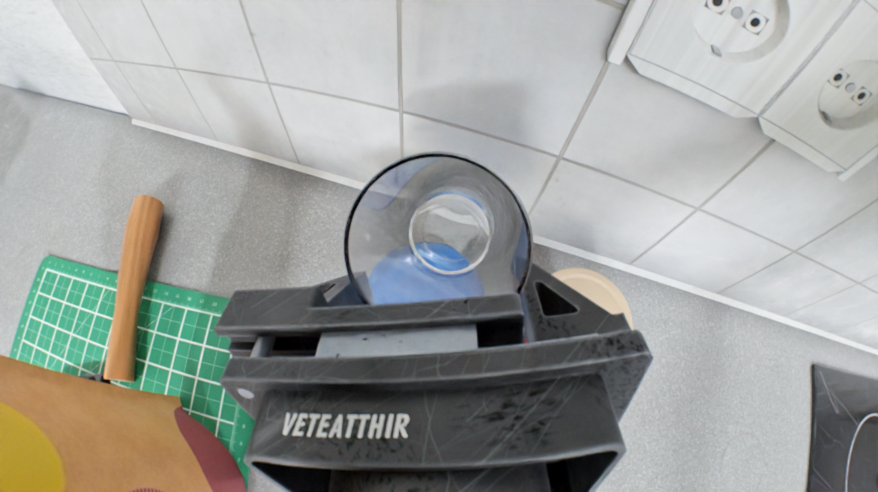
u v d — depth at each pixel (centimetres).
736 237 20.8
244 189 29.8
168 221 27.8
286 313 9.4
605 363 7.1
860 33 7.1
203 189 29.5
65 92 33.6
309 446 6.5
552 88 16.8
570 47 14.5
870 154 10.4
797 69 9.7
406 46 17.1
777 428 22.5
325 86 21.3
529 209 26.4
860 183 12.6
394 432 6.7
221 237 27.5
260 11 16.9
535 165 22.1
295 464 6.3
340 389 7.6
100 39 21.3
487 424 6.7
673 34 11.3
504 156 22.3
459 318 8.6
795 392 24.0
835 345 26.3
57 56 26.3
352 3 15.5
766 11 9.2
